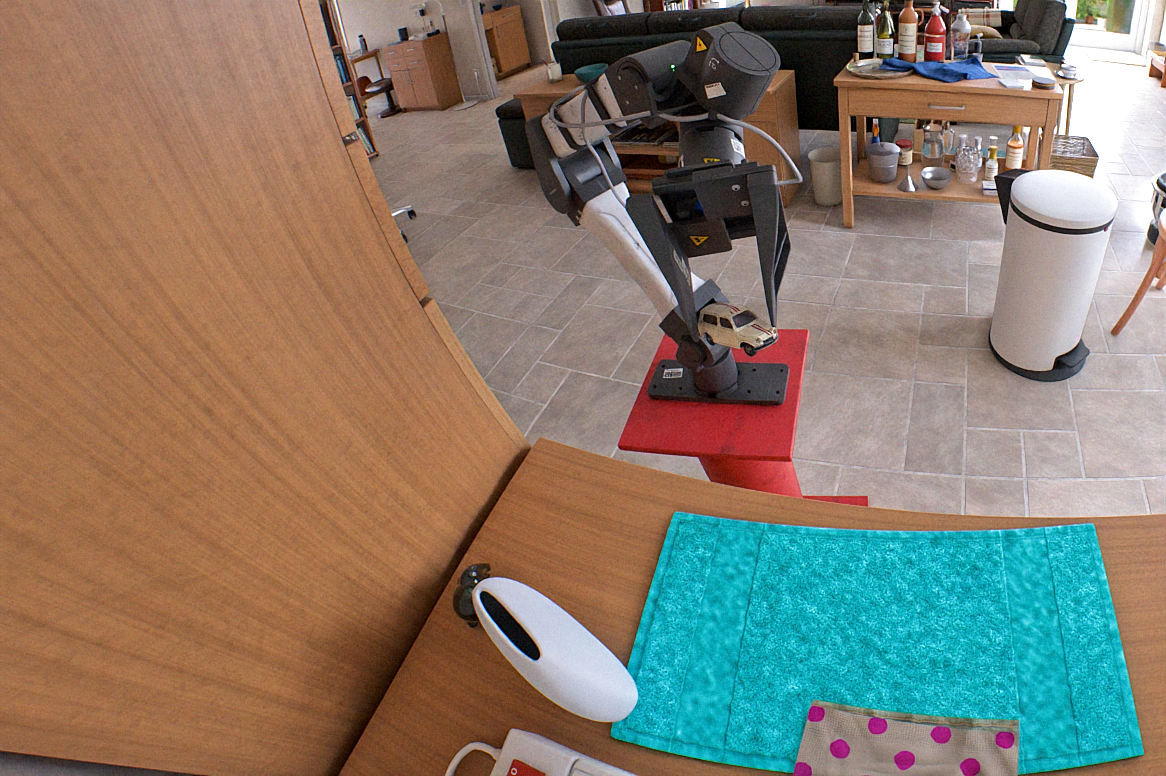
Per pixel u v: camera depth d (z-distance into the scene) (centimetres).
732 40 37.4
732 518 43.1
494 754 18.2
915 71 208.0
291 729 12.0
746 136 223.4
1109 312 184.9
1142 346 168.8
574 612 31.7
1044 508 116.7
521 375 139.3
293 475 19.0
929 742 26.3
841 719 27.6
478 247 199.4
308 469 20.4
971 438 136.3
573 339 157.2
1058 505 117.3
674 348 71.6
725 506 44.2
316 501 20.4
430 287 170.1
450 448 35.8
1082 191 139.8
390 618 23.6
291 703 12.8
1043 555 41.0
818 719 27.4
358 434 25.7
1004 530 43.4
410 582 27.0
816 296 188.1
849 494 119.2
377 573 23.9
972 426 140.0
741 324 37.1
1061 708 28.5
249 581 13.5
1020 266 142.1
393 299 31.0
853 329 173.8
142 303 10.7
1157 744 25.1
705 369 60.6
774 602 36.0
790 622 34.6
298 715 12.9
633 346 158.0
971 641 33.9
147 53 10.3
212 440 13.7
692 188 35.2
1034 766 24.5
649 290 57.4
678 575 36.8
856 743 26.0
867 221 236.1
